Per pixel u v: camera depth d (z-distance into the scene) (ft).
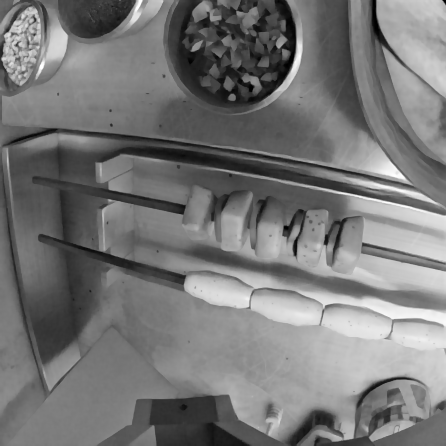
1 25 0.823
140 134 0.934
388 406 1.245
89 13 0.767
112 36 0.729
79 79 0.936
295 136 0.809
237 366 1.504
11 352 1.378
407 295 1.153
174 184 1.305
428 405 1.142
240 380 1.526
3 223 1.270
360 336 1.023
